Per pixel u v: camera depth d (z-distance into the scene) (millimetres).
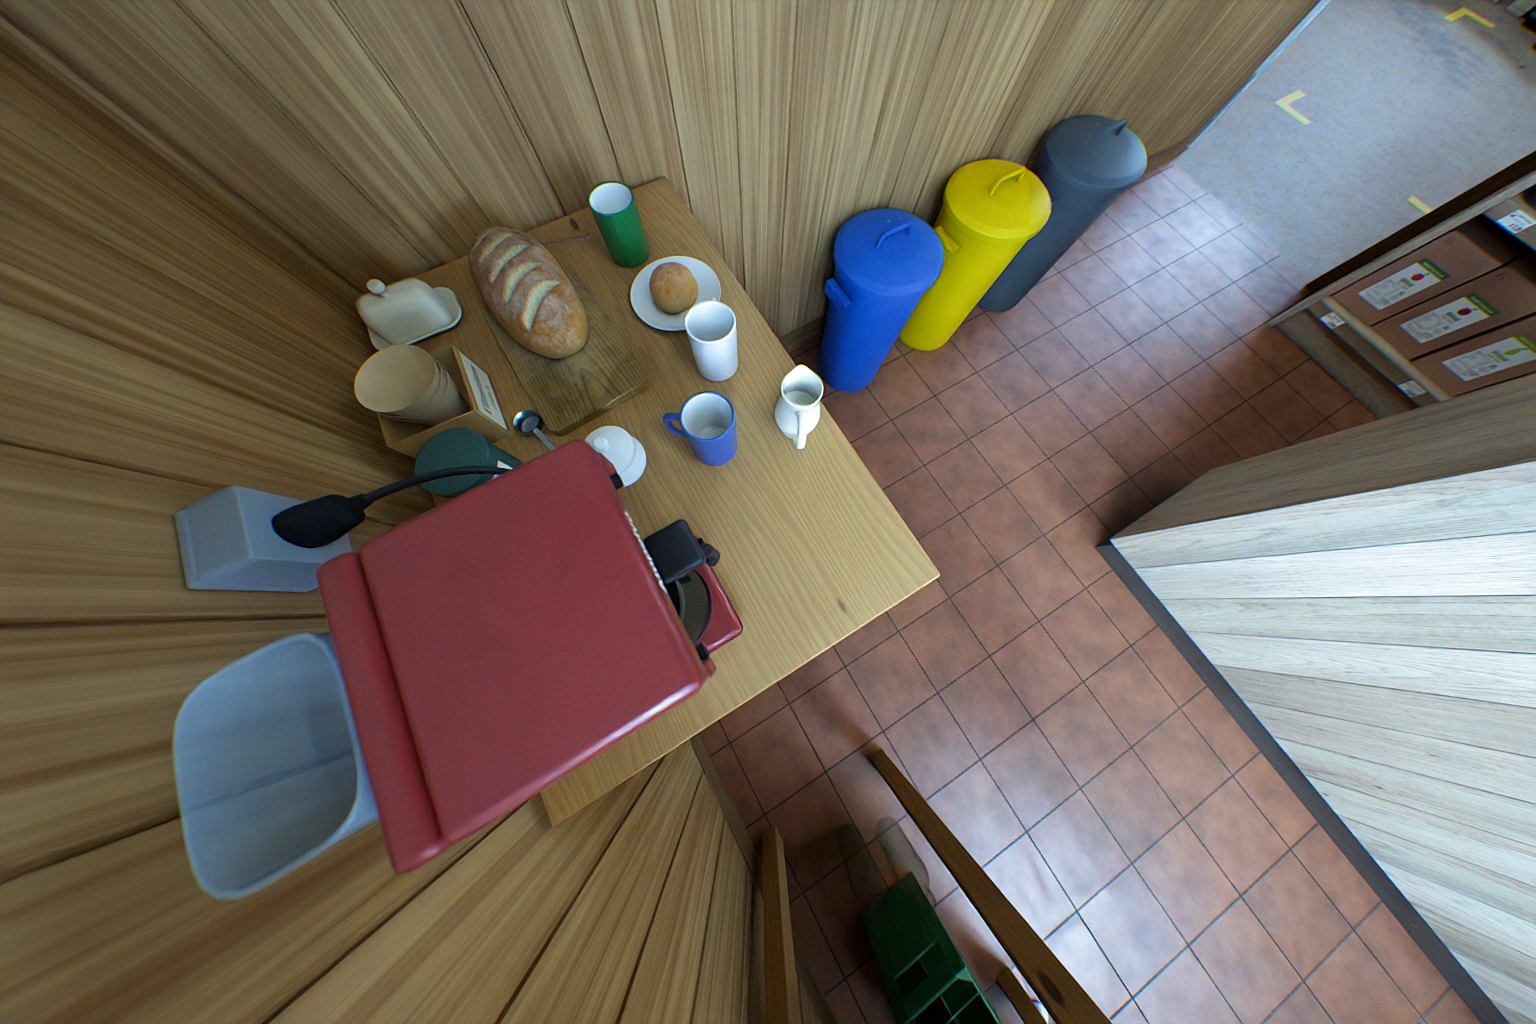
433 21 445
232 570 269
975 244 1041
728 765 1100
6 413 231
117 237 340
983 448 1380
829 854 1045
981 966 983
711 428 555
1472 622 658
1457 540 631
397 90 476
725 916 718
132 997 176
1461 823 799
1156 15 1003
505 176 597
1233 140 1835
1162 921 1013
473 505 190
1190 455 1382
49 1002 160
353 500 312
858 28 675
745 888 866
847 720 1135
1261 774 1109
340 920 251
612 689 168
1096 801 1086
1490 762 719
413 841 152
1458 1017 967
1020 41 862
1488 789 739
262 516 289
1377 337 1362
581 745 162
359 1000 241
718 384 582
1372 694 822
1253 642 979
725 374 567
